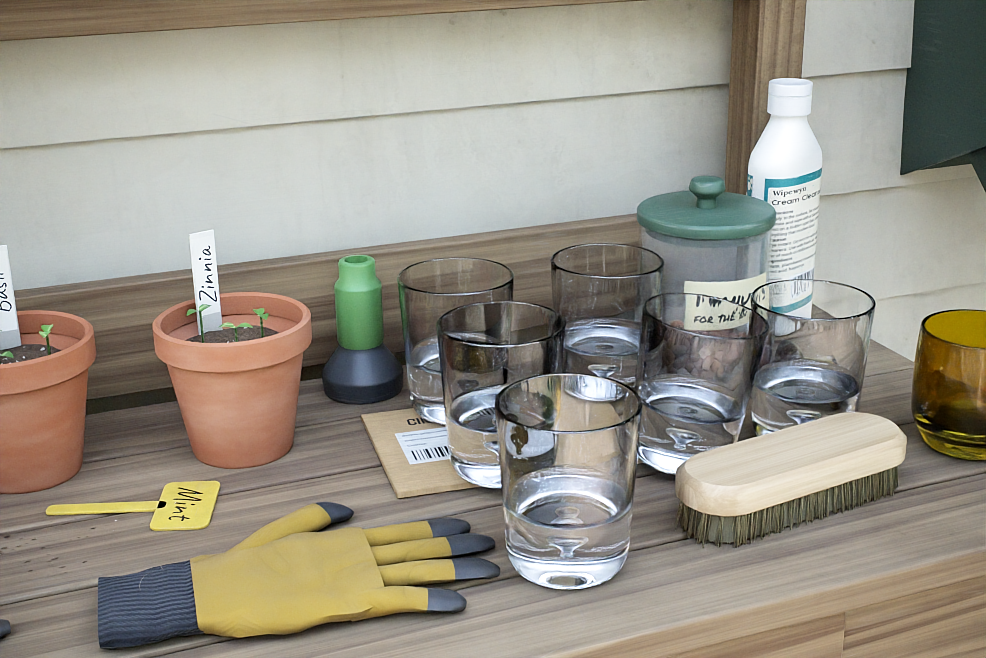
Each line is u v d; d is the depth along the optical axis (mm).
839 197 1271
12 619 724
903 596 771
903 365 1048
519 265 1094
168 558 783
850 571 761
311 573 732
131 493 861
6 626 706
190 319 923
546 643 697
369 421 948
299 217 1073
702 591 743
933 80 1218
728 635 729
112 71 983
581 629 709
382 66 1058
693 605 730
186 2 929
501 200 1134
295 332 867
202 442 888
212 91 1014
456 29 1072
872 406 975
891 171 1277
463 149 1109
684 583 751
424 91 1076
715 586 747
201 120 1017
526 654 688
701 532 787
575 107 1137
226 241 1056
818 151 1066
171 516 826
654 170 1181
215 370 847
